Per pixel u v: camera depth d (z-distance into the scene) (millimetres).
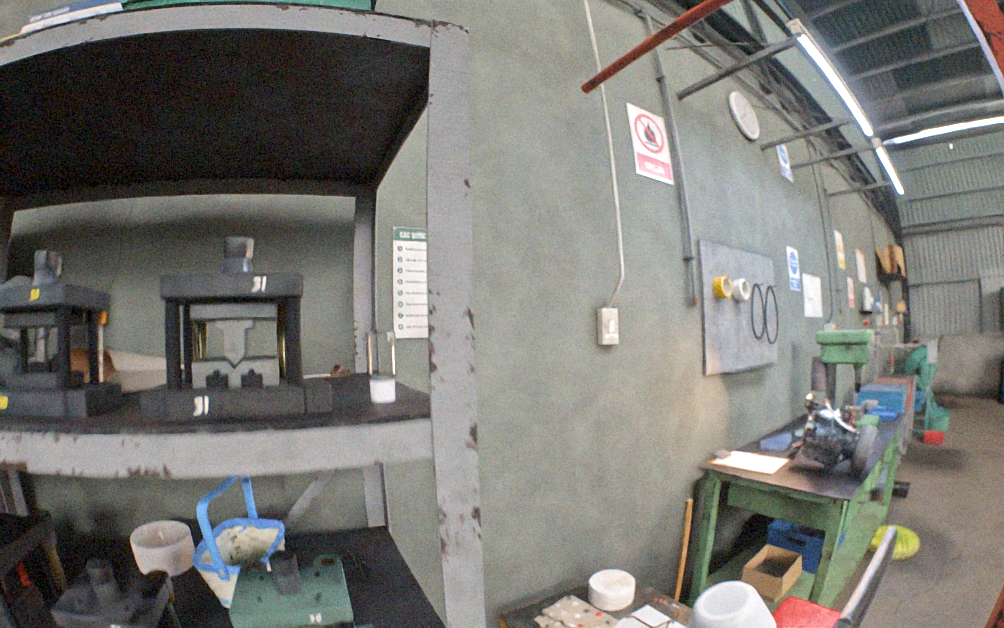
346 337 1004
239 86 471
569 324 1313
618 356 1409
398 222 1068
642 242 1482
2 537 231
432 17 1108
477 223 1173
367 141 732
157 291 781
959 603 704
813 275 2377
